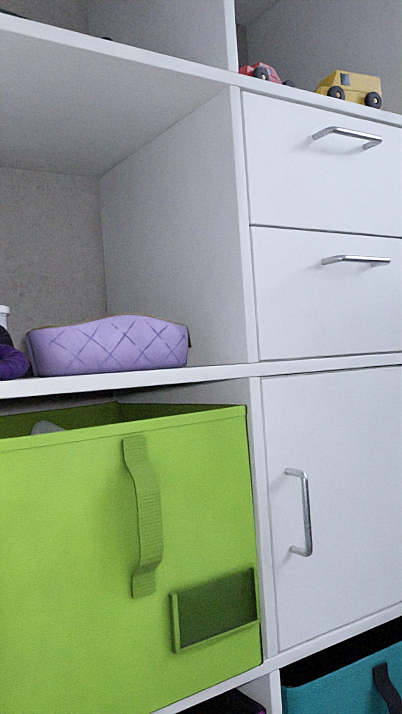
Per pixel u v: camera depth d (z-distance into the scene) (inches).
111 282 40.44
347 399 31.96
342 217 32.37
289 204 30.35
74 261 41.04
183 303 33.00
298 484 29.84
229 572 26.83
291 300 30.13
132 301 38.04
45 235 40.02
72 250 41.00
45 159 37.05
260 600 28.62
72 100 29.24
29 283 39.29
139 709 24.09
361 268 32.99
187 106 30.79
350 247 32.60
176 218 33.16
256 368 28.69
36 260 39.61
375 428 33.03
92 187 42.00
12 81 26.95
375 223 33.77
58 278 40.37
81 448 23.22
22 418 35.69
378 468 33.02
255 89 29.44
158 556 23.80
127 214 38.01
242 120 29.14
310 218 31.09
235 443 27.30
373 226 33.67
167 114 31.61
